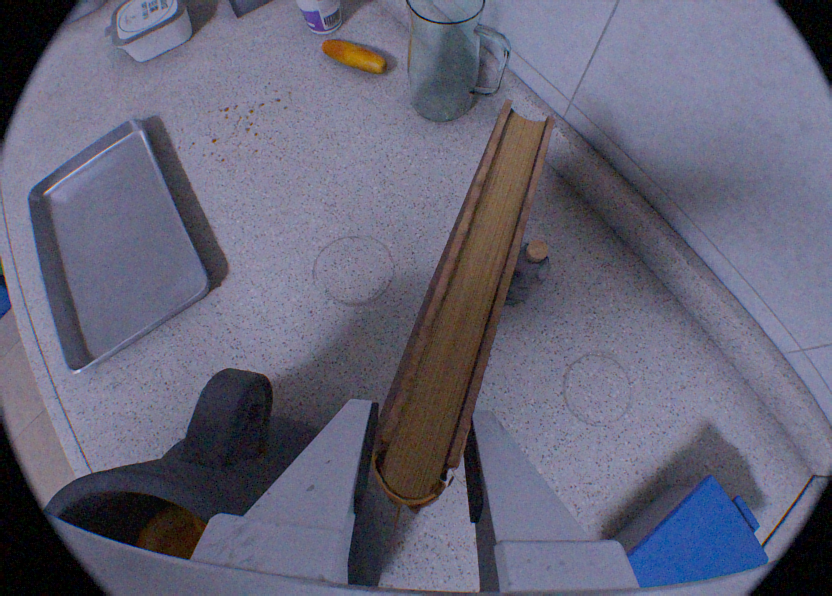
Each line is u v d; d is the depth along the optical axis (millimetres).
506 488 84
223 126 429
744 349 327
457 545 314
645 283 377
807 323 270
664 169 312
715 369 353
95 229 391
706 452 332
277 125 428
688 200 310
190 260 381
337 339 362
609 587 60
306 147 420
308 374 353
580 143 363
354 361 356
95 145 405
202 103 439
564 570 63
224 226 394
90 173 411
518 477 88
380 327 365
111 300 369
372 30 468
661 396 347
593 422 341
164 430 338
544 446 336
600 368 354
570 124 373
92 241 387
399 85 443
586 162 362
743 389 347
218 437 193
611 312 369
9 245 391
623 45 270
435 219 396
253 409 234
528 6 318
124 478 155
